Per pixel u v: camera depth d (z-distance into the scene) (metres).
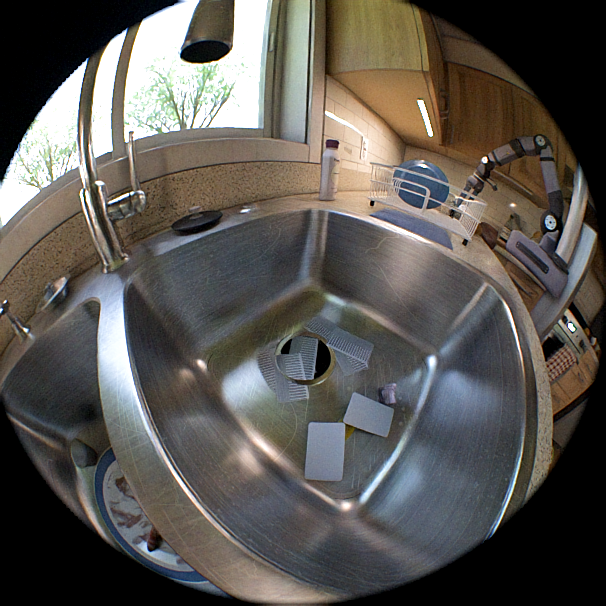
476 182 0.357
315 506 0.099
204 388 0.221
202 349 0.285
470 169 0.652
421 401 0.215
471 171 0.654
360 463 0.158
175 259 0.194
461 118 0.356
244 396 0.240
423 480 0.077
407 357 0.293
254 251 0.291
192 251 0.208
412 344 0.306
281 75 0.268
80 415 0.094
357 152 0.574
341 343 0.324
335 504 0.108
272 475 0.129
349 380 0.267
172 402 0.092
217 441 0.107
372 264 0.318
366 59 0.152
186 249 0.200
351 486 0.131
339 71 0.225
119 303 0.109
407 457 0.137
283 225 0.311
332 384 0.263
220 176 0.290
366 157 0.631
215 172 0.277
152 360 0.108
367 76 0.218
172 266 0.195
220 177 0.291
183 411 0.098
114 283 0.131
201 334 0.280
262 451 0.170
